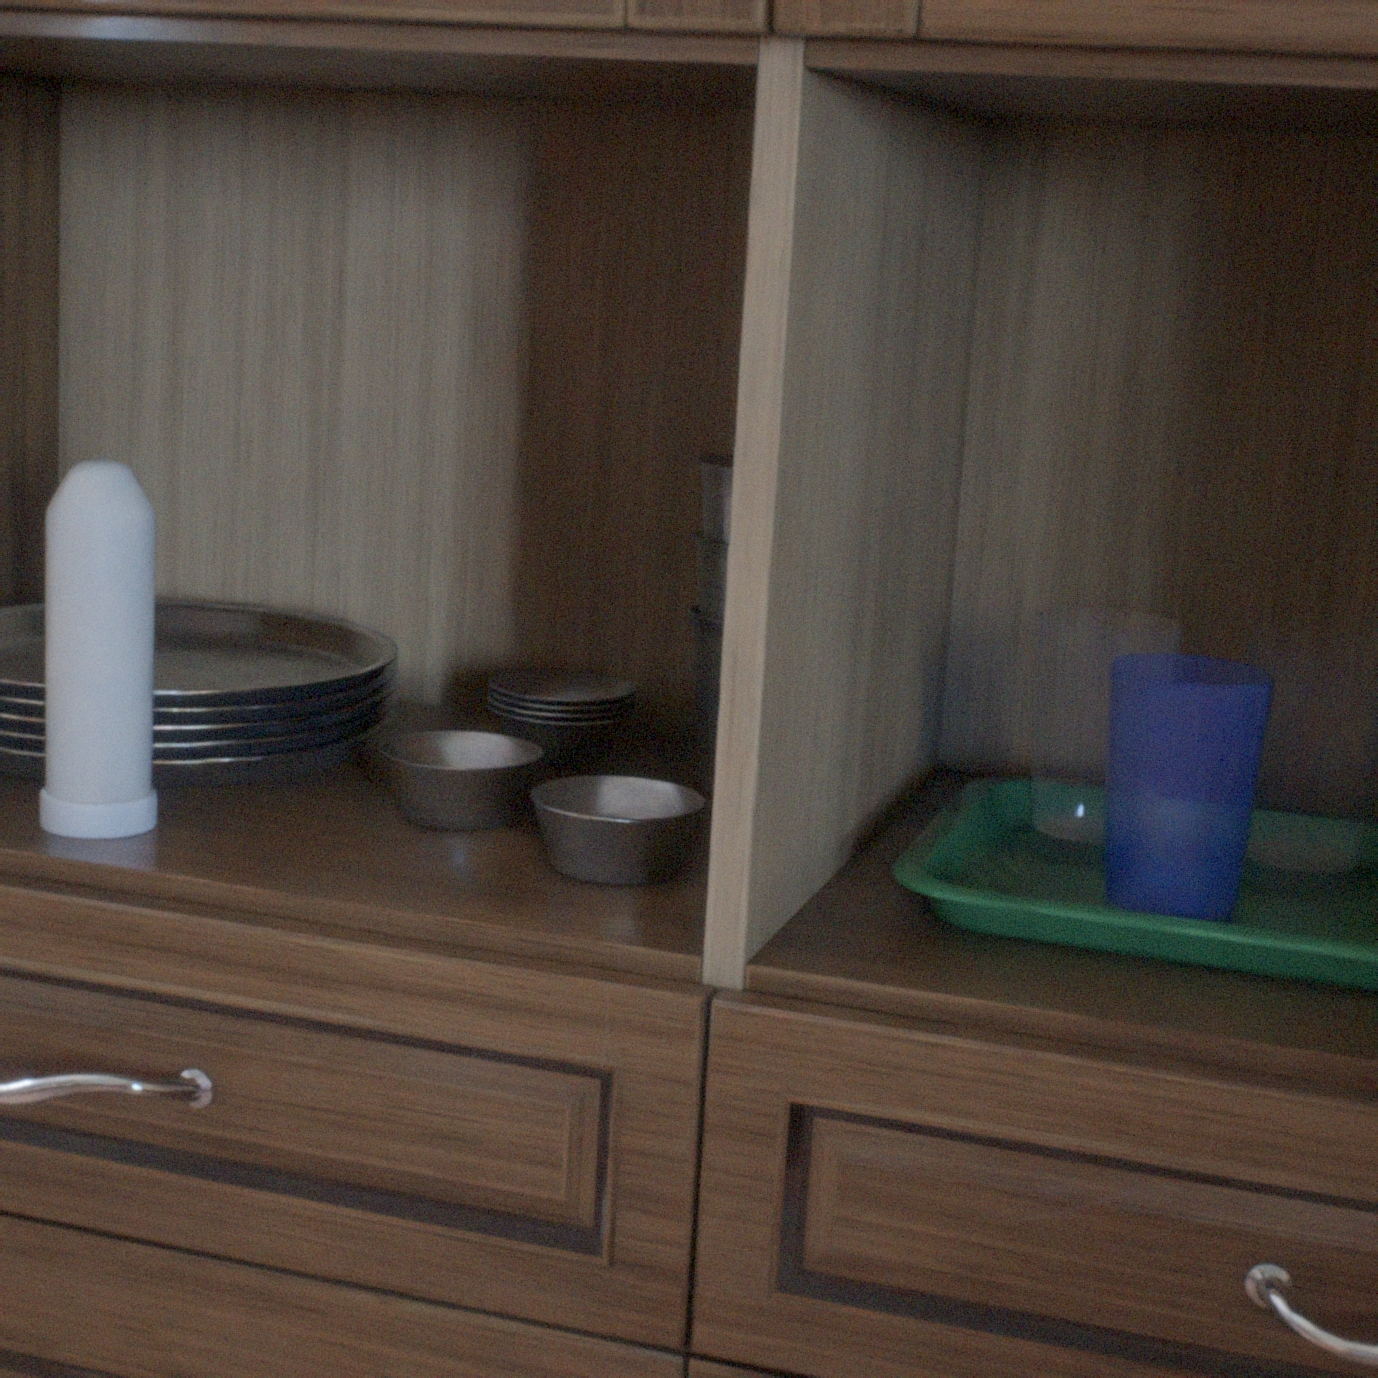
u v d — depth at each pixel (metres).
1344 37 0.812
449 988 0.983
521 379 1.366
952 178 1.180
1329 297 1.221
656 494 1.353
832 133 0.945
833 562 1.031
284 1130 1.021
